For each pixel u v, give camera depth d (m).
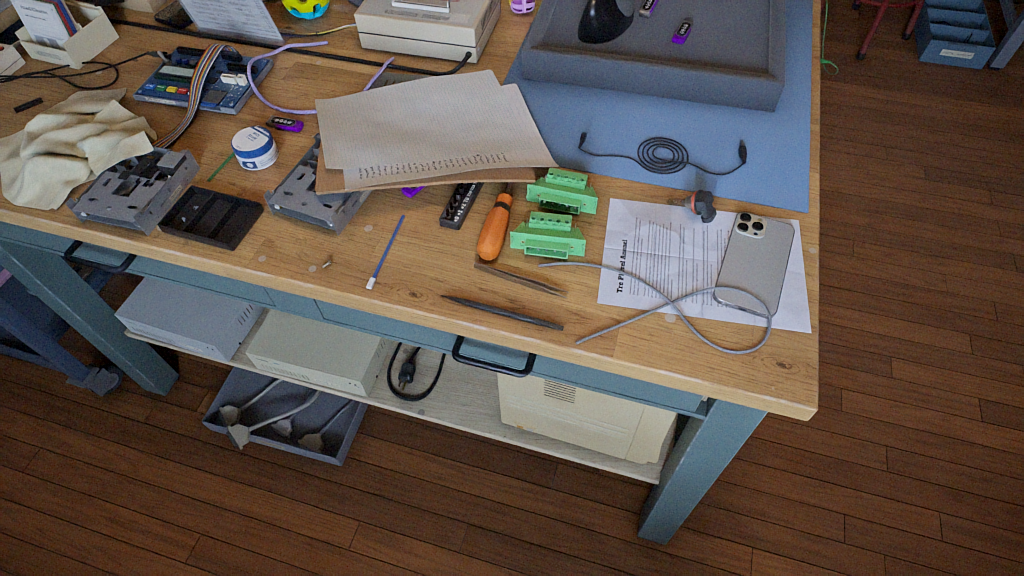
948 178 1.845
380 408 1.466
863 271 1.656
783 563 1.242
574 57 0.911
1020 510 1.287
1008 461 1.347
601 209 0.802
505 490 1.344
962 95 2.064
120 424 1.463
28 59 1.040
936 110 2.024
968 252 1.682
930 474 1.336
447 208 0.794
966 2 2.266
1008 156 1.891
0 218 0.856
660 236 0.772
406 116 0.899
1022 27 2.000
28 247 1.079
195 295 1.293
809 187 0.814
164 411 1.479
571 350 0.684
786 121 0.888
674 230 0.777
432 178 0.786
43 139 0.858
